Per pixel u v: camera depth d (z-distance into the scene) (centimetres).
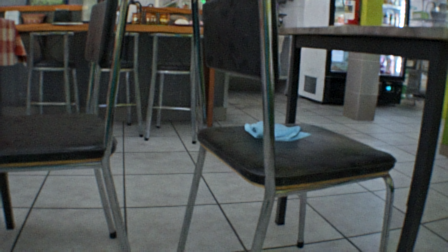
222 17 80.7
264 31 63.4
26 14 257.9
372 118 377.5
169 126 305.4
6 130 86.0
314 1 471.2
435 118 68.8
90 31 105.1
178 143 256.9
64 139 82.5
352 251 126.2
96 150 80.3
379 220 151.0
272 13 65.4
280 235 137.9
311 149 85.6
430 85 69.0
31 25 243.6
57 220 136.1
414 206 73.1
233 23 76.3
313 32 109.1
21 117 101.7
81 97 300.8
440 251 122.4
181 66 252.4
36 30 245.4
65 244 119.9
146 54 307.0
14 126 90.5
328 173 74.8
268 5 62.4
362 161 79.6
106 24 78.5
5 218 122.1
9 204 121.7
